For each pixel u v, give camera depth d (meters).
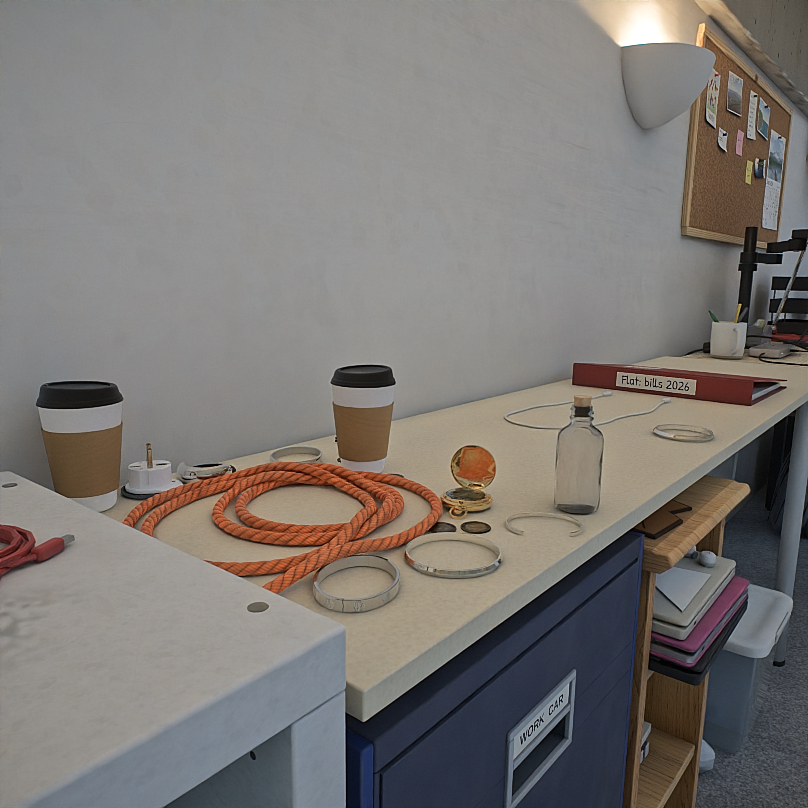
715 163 1.941
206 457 0.733
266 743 0.312
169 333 0.680
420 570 0.466
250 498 0.602
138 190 0.637
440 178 0.987
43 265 0.580
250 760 0.323
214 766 0.265
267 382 0.785
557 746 0.548
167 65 0.643
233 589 0.350
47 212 0.577
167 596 0.341
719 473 2.466
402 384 0.979
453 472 0.630
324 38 0.786
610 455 0.782
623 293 1.566
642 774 0.884
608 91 1.374
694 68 1.401
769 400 1.156
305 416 0.839
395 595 0.431
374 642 0.376
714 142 1.910
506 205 1.133
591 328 1.455
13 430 0.578
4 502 0.477
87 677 0.272
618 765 0.674
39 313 0.582
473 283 1.087
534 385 1.289
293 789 0.304
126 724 0.244
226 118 0.700
